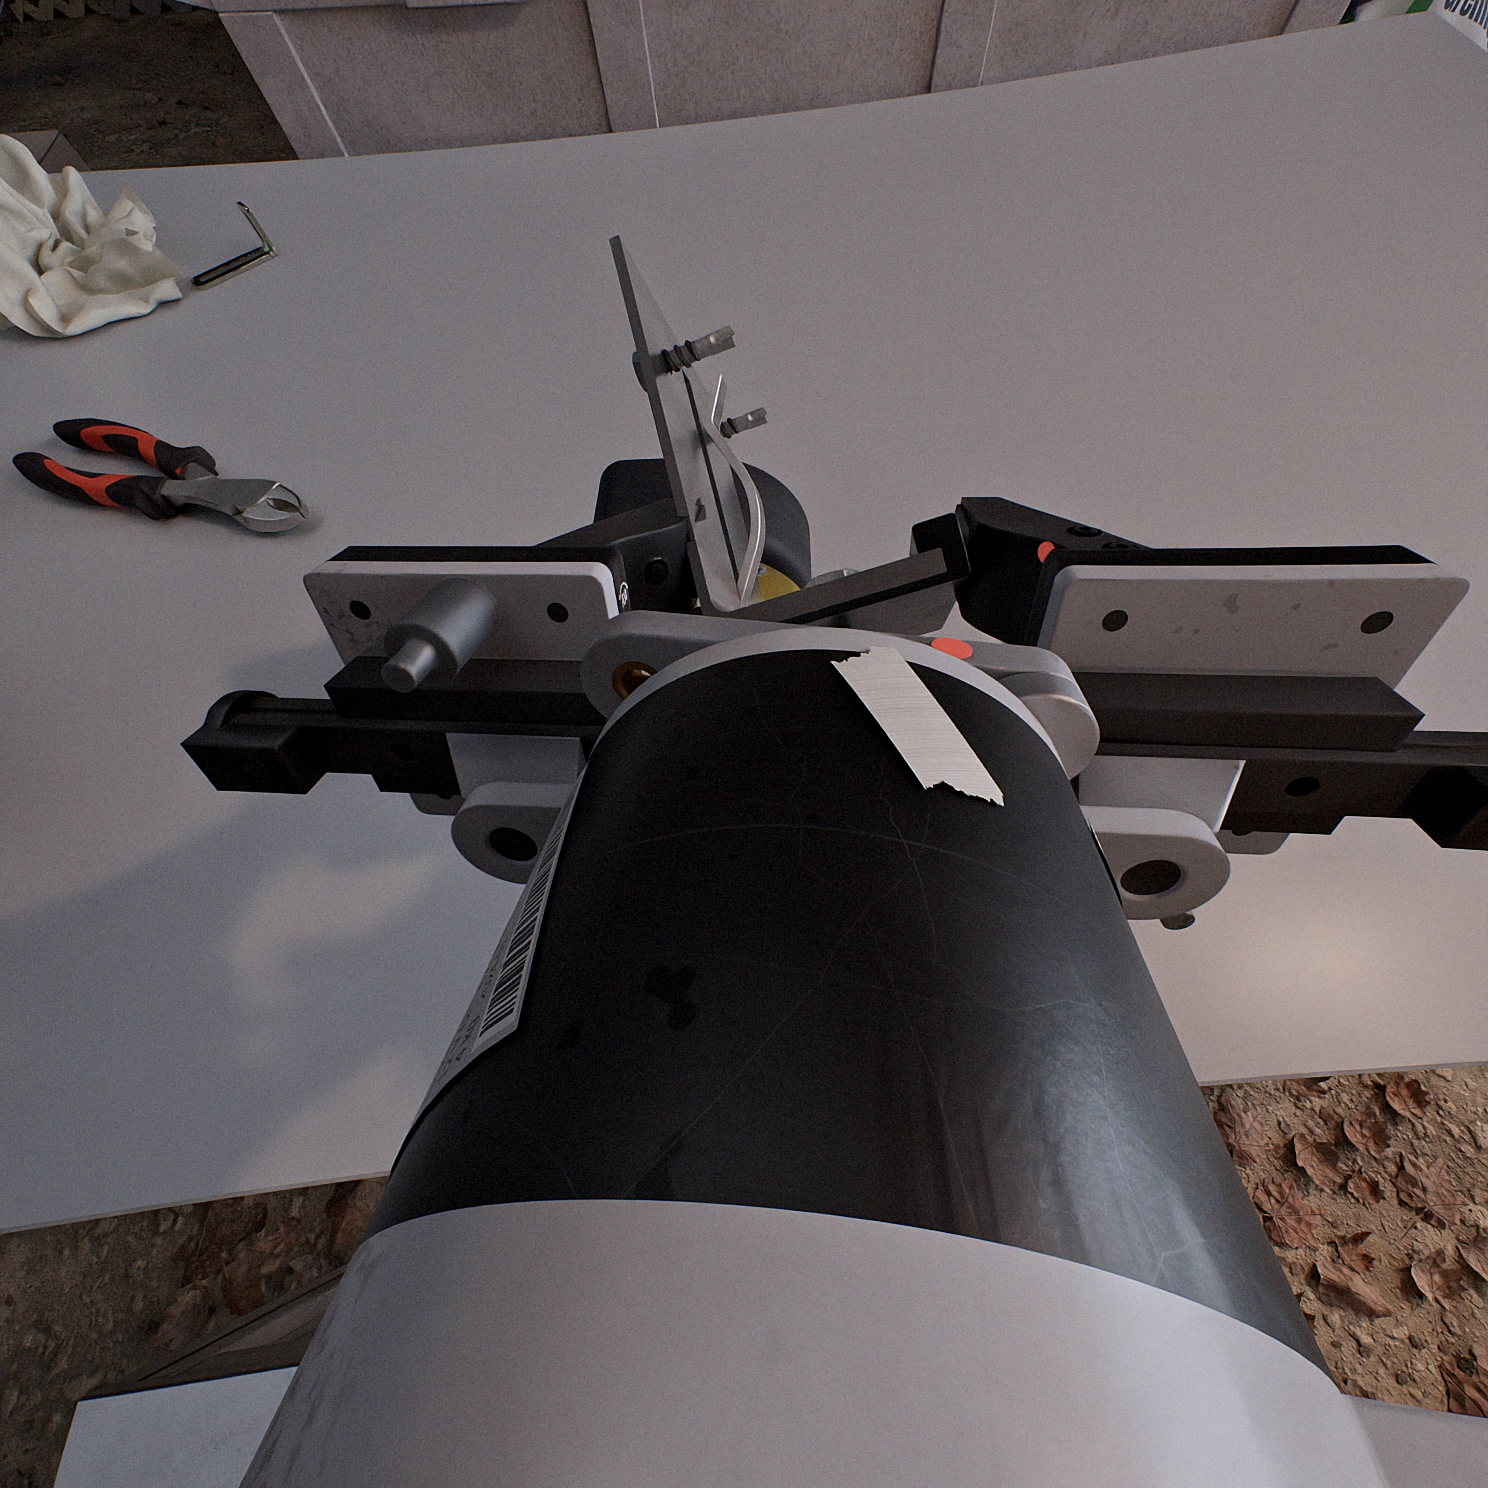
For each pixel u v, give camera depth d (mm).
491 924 253
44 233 450
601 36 647
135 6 2630
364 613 90
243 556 348
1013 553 123
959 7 642
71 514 367
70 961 256
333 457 379
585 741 88
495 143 718
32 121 2282
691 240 463
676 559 135
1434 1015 224
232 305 452
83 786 290
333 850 270
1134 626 80
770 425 372
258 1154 223
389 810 277
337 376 413
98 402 410
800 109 703
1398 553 79
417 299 447
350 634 93
